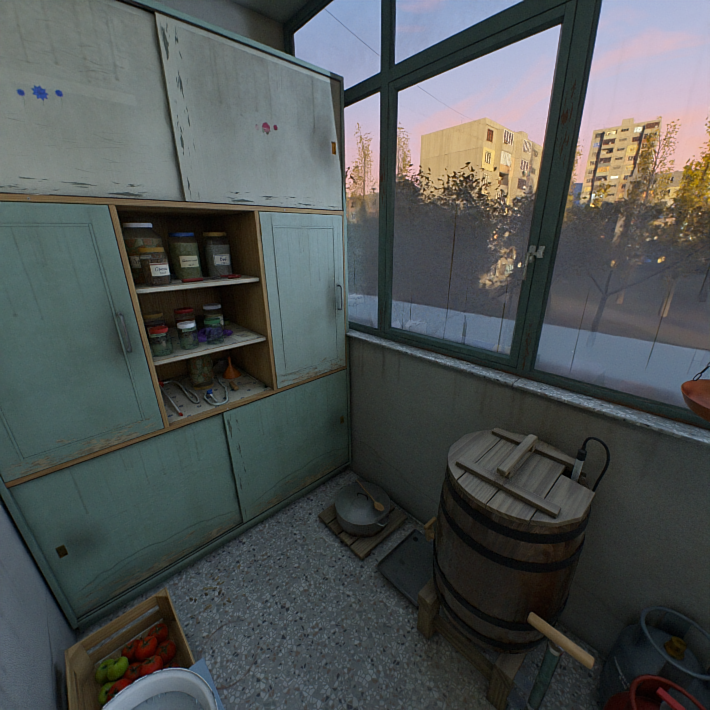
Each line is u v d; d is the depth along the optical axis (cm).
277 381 157.2
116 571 128.9
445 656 118.8
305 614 133.5
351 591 142.3
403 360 157.2
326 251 157.6
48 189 89.4
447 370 139.3
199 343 140.5
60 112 87.0
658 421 89.8
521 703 97.3
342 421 199.4
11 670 71.5
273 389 157.6
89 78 89.1
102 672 98.9
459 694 108.3
